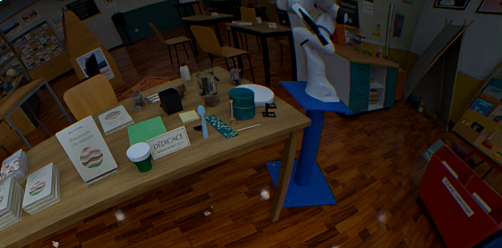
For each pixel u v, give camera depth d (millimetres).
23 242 1050
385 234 657
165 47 3601
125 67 3672
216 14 1855
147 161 766
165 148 795
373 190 793
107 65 2848
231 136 703
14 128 1673
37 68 4973
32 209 977
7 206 962
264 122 669
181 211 1535
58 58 4833
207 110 842
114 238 1685
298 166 1080
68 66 5061
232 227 1299
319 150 1174
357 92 742
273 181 1282
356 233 823
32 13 3907
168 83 1116
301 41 450
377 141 803
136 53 4016
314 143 850
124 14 4189
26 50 4682
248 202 1319
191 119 843
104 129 1072
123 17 4031
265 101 678
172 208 1582
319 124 738
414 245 410
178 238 1445
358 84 662
